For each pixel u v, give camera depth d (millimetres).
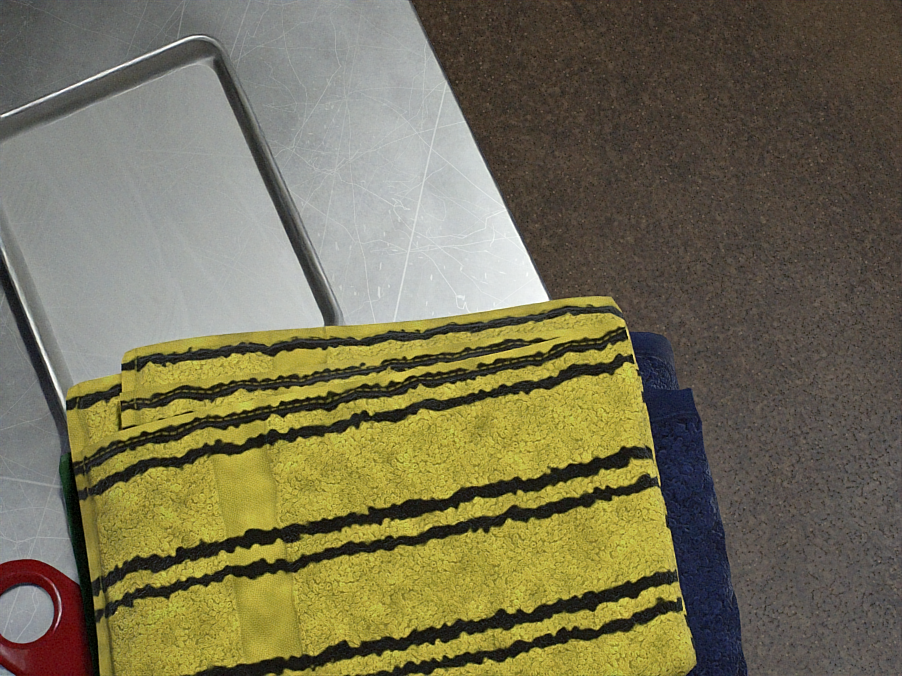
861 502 1821
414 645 850
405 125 959
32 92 972
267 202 949
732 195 1899
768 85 1925
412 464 869
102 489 885
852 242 1882
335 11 975
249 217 948
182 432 880
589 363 879
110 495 882
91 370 933
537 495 863
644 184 1906
